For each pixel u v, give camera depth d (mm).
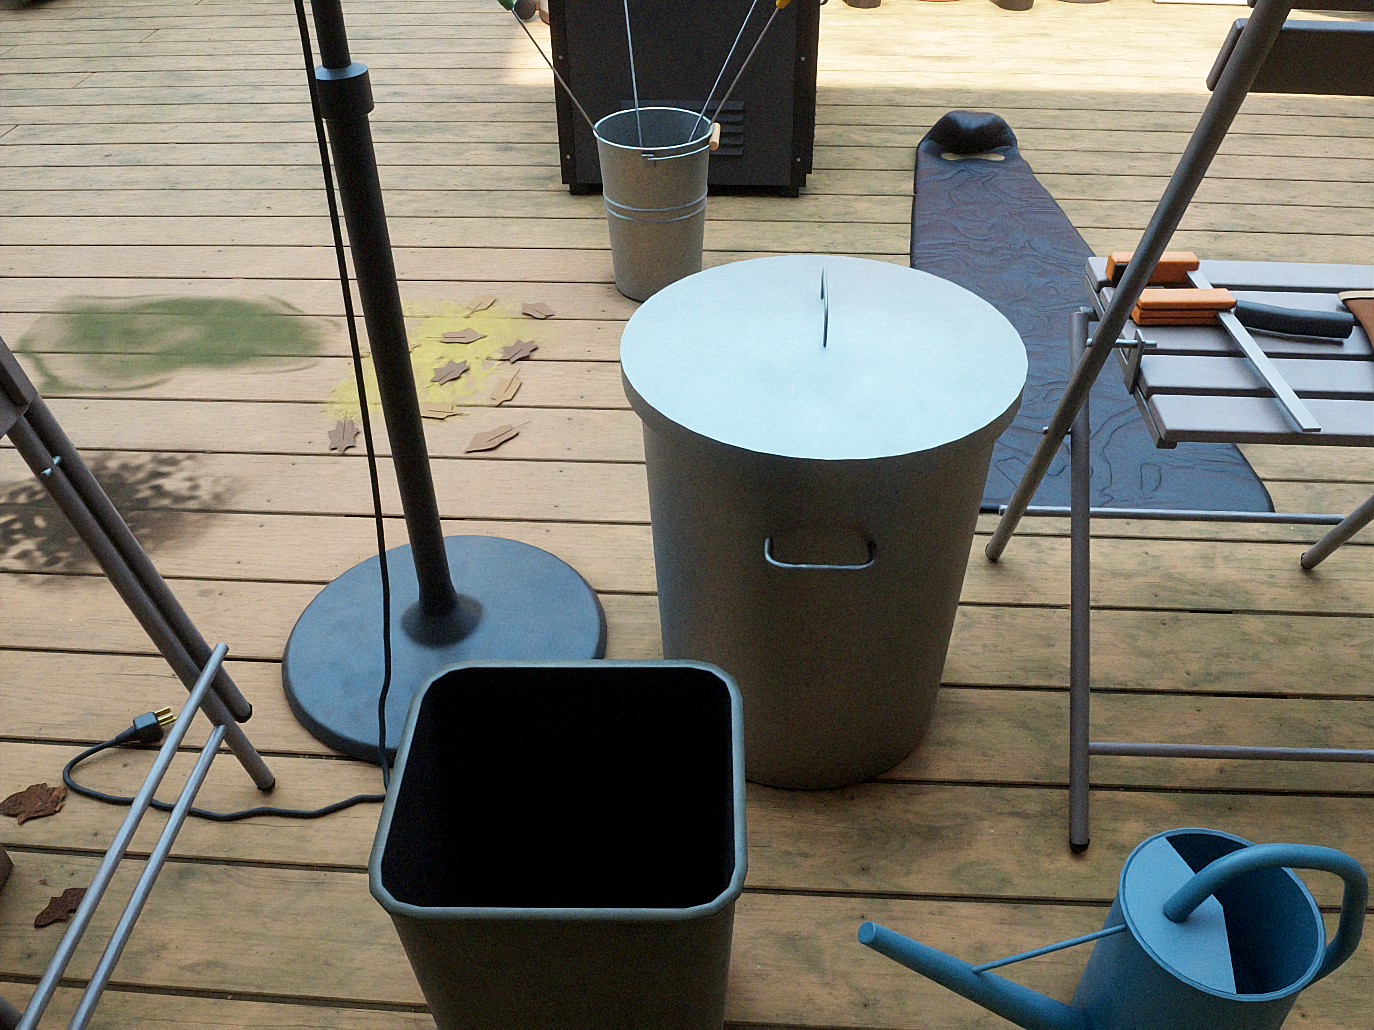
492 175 2649
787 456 955
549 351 2015
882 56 3322
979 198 2498
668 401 1018
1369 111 2956
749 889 1171
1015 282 2188
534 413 1862
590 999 816
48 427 1009
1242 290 1222
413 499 1286
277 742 1325
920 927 1130
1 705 1373
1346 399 1055
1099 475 1700
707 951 780
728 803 872
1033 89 3087
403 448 1244
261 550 1600
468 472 1738
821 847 1206
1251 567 1546
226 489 1712
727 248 2328
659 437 1067
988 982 925
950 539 1088
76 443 1814
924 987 1080
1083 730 1194
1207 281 1185
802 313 1092
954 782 1274
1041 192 2523
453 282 2229
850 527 1018
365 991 1083
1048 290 2162
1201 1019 866
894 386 1009
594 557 1580
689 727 949
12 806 1250
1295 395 1013
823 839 1213
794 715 1180
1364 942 1105
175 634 1154
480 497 1689
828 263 1216
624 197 2022
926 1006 1065
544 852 1045
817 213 2458
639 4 2287
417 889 852
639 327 1122
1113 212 2453
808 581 1060
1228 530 1608
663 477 1093
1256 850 853
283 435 1822
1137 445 1760
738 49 2329
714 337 1074
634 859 1049
